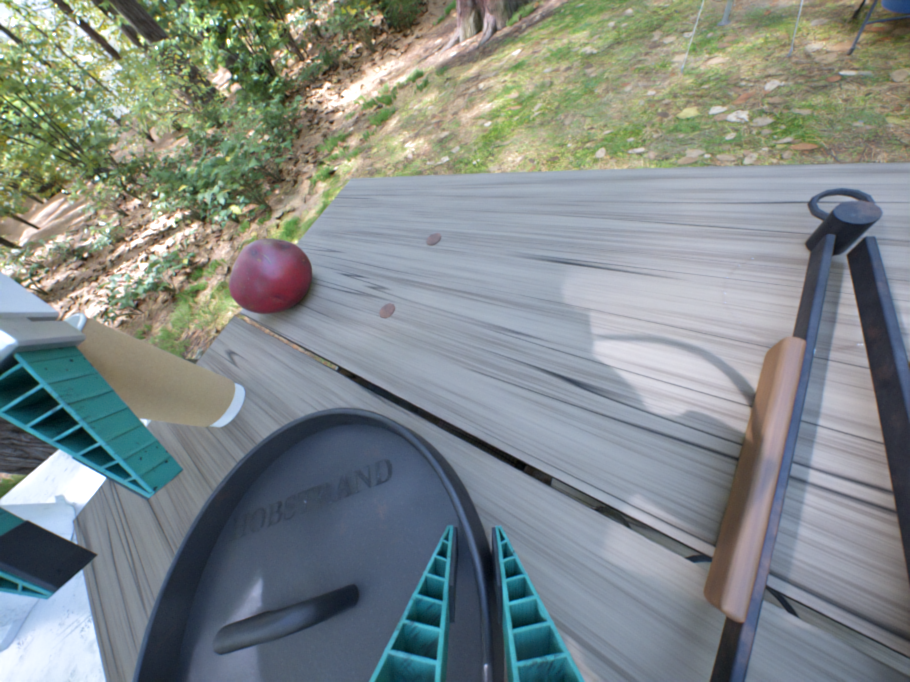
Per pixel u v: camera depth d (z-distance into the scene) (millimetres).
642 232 214
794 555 115
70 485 439
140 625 207
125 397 207
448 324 238
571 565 139
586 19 2227
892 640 97
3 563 108
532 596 107
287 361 291
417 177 376
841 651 100
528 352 201
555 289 217
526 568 144
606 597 129
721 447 140
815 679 99
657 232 209
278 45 4250
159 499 262
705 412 148
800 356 127
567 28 2270
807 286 149
